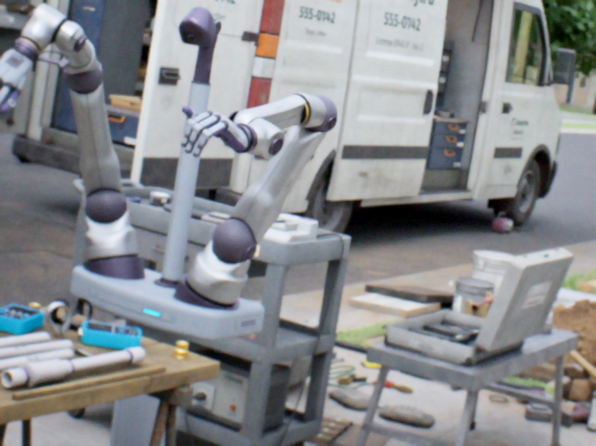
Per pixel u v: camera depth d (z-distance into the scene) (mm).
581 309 7557
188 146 2707
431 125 10824
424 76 10084
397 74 9690
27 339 2627
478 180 11339
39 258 7252
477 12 11538
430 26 10122
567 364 6667
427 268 9254
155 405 3186
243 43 8011
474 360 4256
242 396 4222
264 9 8113
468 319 4775
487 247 10783
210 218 4327
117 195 3339
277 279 4088
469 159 11423
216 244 3120
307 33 8547
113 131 8859
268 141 2870
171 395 2691
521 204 12581
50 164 8758
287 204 8584
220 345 4160
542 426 5409
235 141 2779
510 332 4325
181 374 2700
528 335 4511
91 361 2521
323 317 4440
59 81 9169
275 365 4343
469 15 11571
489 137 11338
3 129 8762
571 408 5782
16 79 2857
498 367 4342
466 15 11585
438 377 4205
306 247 4196
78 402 2407
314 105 3092
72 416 4482
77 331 2858
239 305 3201
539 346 4732
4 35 8666
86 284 3243
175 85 7460
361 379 5724
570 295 8955
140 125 7289
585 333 6883
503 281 4203
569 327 7338
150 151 7325
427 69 10114
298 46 8448
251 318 3206
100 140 3276
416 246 10236
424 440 4238
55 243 7791
